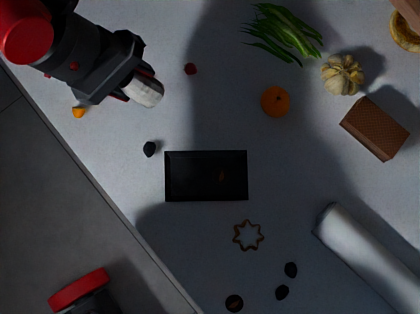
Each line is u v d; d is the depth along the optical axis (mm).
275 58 1341
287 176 1301
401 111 1347
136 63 932
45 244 2135
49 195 2164
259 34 1327
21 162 2174
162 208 1269
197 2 1348
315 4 1371
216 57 1331
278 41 1348
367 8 1380
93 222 2162
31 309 2095
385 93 1350
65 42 822
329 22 1366
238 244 1270
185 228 1266
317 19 1365
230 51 1335
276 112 1283
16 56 764
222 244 1267
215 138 1302
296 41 1297
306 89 1336
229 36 1341
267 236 1278
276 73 1336
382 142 1287
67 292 1924
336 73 1308
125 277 2141
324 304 1265
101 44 893
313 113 1328
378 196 1311
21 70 1291
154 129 1294
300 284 1267
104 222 2165
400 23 1354
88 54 857
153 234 1259
